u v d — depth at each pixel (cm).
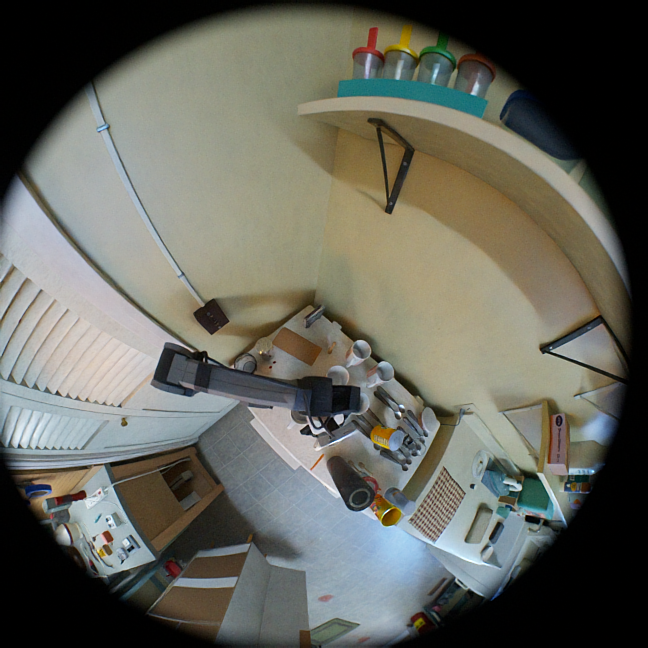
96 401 19.2
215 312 37.8
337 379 58.7
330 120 11.5
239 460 98.7
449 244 24.3
